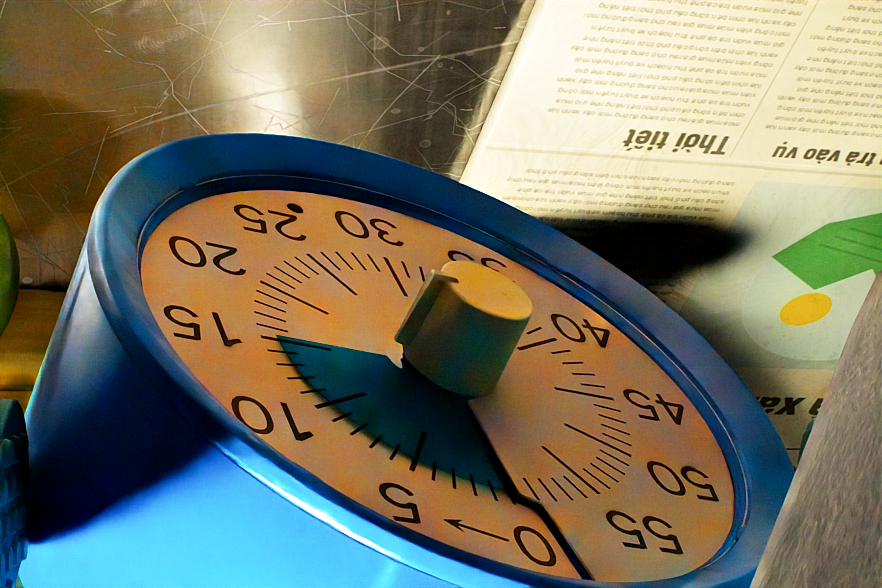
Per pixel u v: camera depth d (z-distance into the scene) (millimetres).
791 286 557
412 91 473
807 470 61
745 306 561
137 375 196
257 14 444
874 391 58
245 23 445
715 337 571
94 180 480
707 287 550
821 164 513
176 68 454
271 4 442
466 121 485
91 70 449
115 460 199
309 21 448
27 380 491
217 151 242
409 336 223
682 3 455
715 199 518
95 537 203
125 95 458
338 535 186
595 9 452
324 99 470
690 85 479
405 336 222
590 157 496
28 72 446
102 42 443
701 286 549
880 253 551
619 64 469
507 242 262
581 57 465
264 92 465
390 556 186
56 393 211
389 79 468
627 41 463
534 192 503
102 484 201
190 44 448
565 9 451
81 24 437
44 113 458
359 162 258
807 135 502
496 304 220
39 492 212
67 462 207
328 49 457
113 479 200
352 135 482
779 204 524
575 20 454
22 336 499
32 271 505
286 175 250
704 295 553
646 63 470
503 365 223
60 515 208
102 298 202
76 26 437
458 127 487
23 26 435
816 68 482
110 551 201
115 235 211
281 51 455
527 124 481
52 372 214
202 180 238
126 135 469
